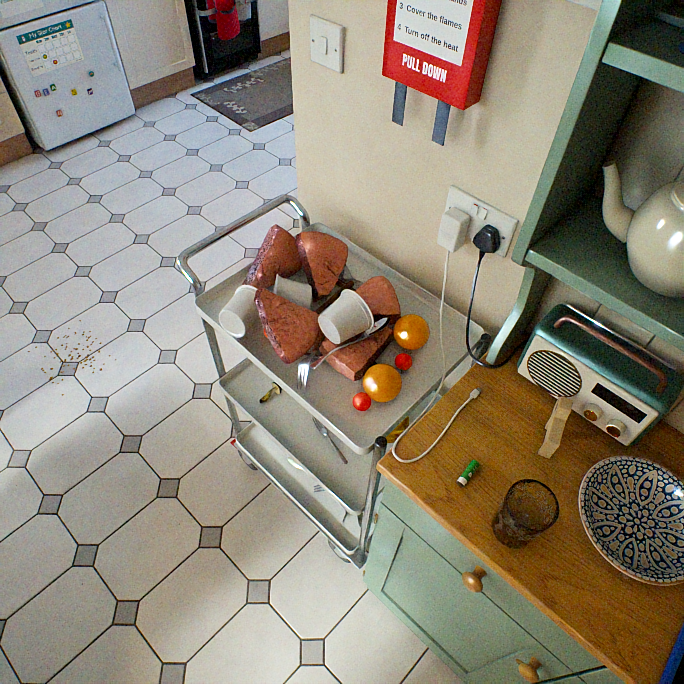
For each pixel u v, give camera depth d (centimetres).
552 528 76.4
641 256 58.9
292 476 152.1
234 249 243.0
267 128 312.7
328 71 100.1
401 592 128.2
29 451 175.8
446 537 85.0
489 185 88.9
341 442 125.4
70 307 218.0
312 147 117.2
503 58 74.0
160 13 297.2
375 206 113.6
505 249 93.4
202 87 345.5
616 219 62.1
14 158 287.2
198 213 259.4
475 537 75.4
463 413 88.7
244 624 144.3
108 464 173.8
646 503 78.4
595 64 47.6
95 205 262.2
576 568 72.7
